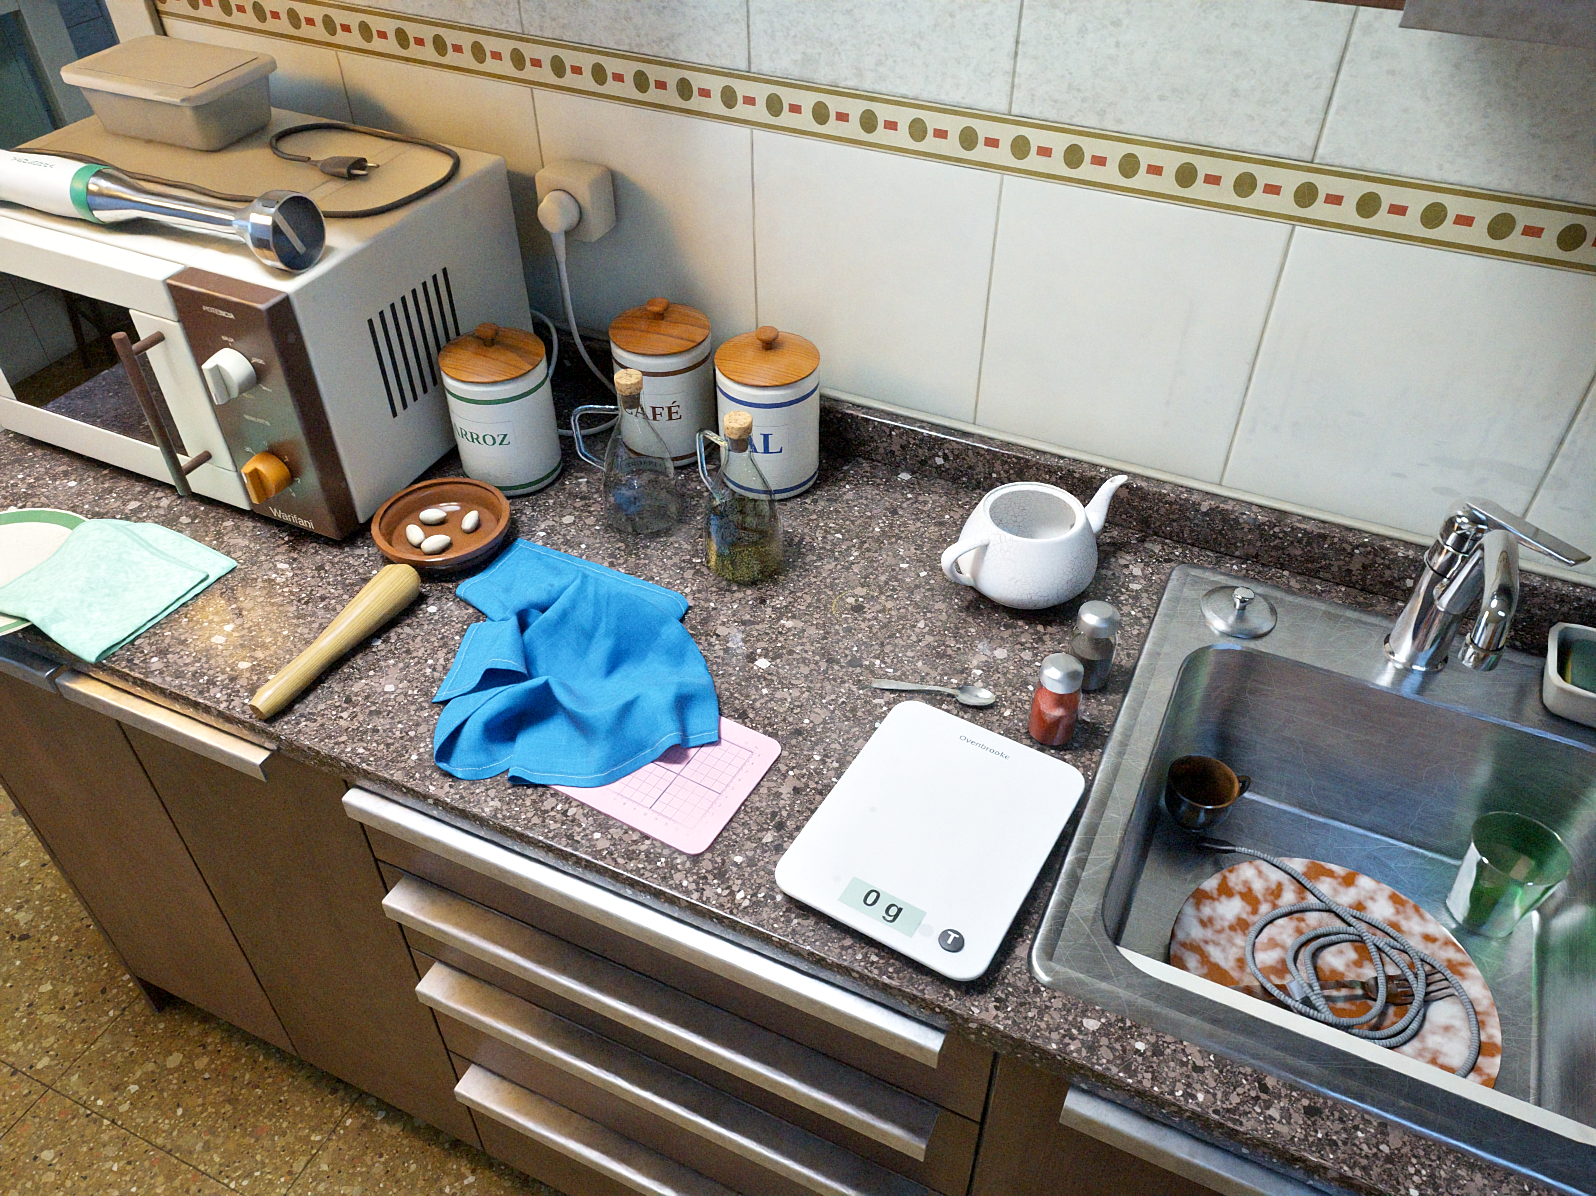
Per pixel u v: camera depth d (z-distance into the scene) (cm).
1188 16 95.9
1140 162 104.1
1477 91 90.9
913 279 120.3
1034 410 123.4
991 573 111.6
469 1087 137.0
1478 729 105.6
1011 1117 94.3
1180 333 111.9
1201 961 104.6
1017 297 116.6
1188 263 107.7
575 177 124.3
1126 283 111.2
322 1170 166.2
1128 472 121.8
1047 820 94.6
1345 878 110.2
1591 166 90.8
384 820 102.1
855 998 89.4
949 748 100.0
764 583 118.0
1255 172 100.7
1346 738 111.7
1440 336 102.5
